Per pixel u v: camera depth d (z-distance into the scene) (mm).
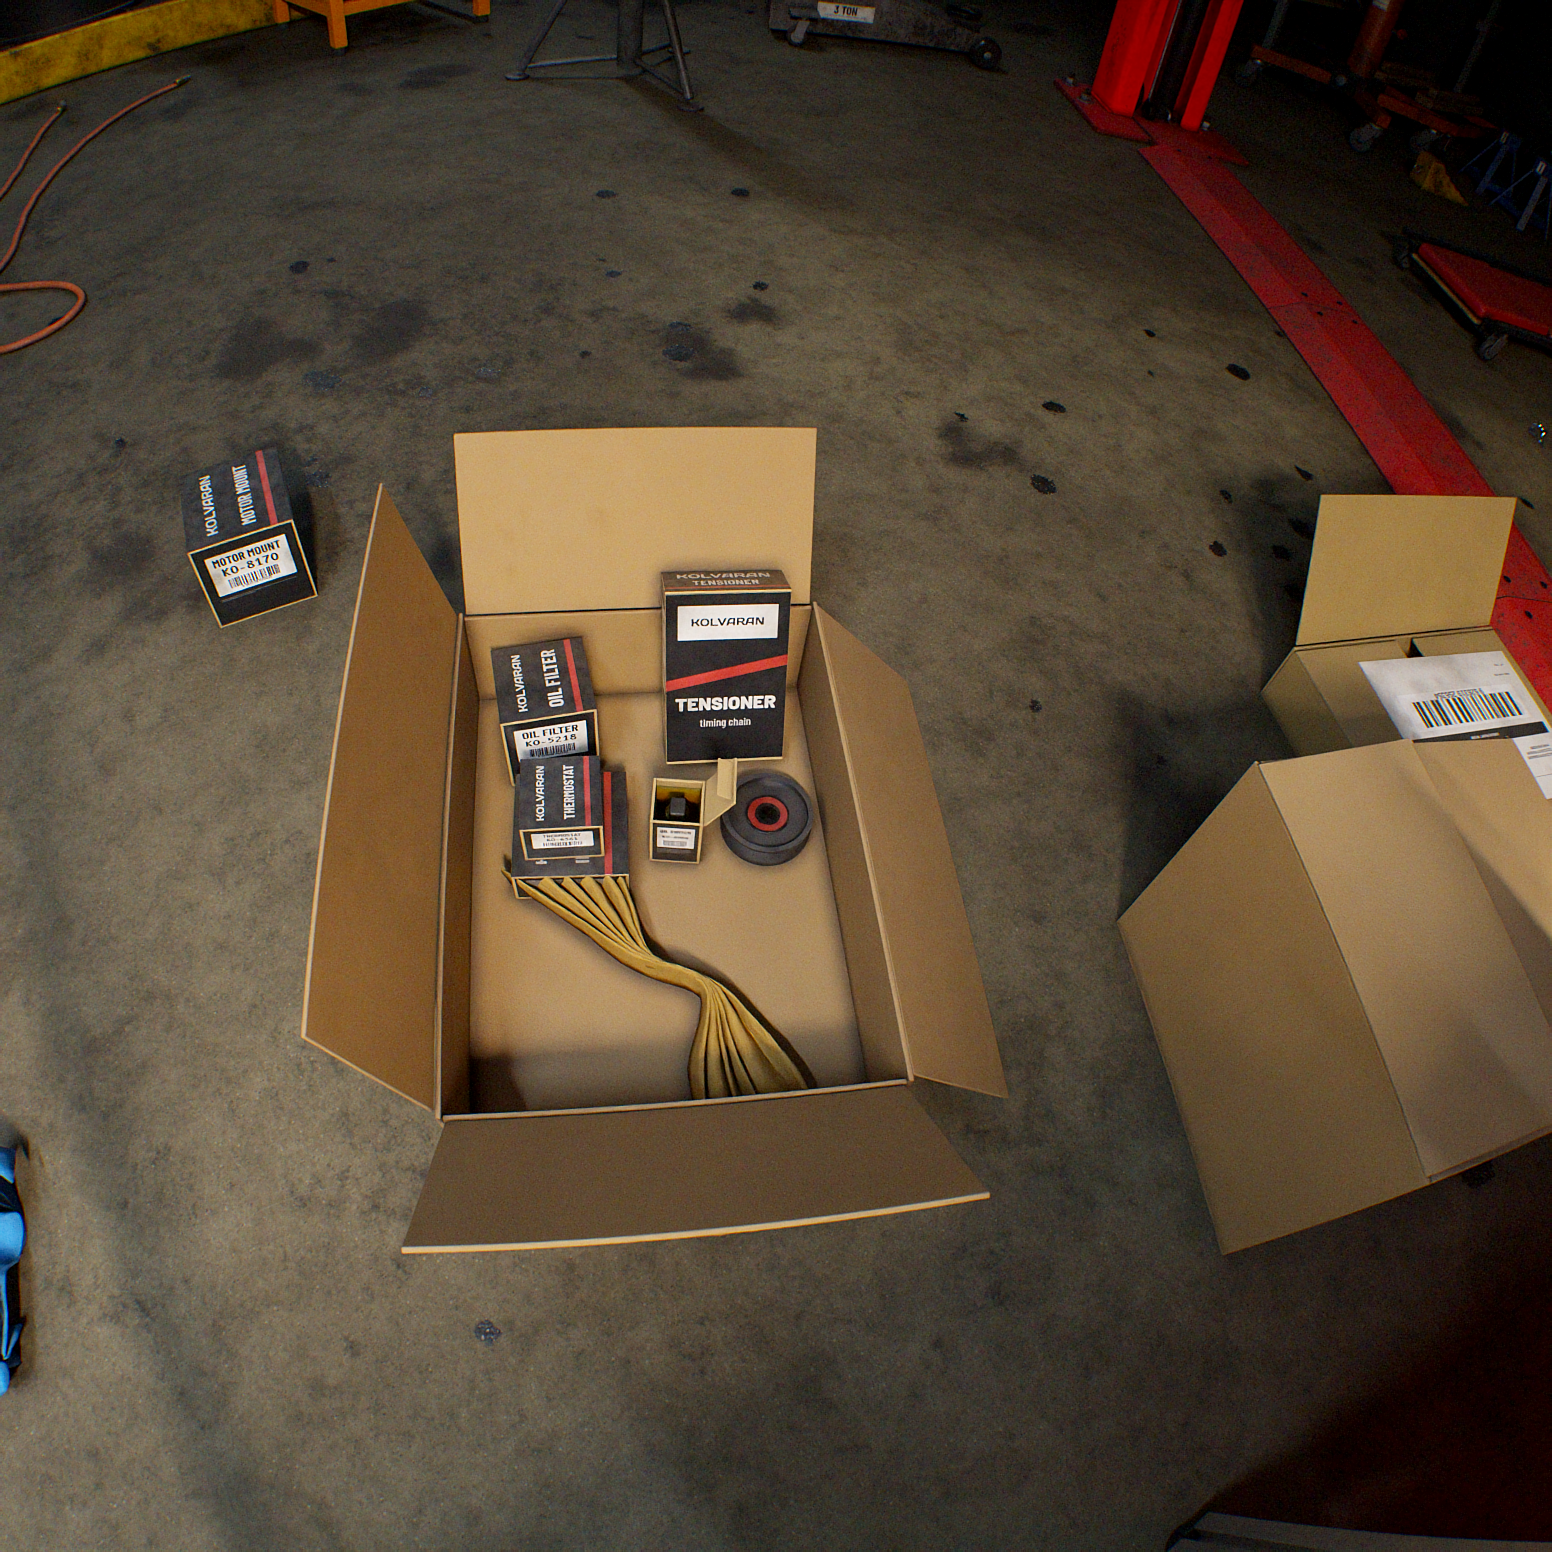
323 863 542
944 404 1344
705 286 1468
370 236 1499
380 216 1544
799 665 985
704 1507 592
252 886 826
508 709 841
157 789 868
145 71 2063
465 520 832
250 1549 526
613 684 972
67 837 825
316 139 1751
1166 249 1792
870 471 1236
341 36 2059
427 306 1375
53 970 751
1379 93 2658
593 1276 681
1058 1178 758
